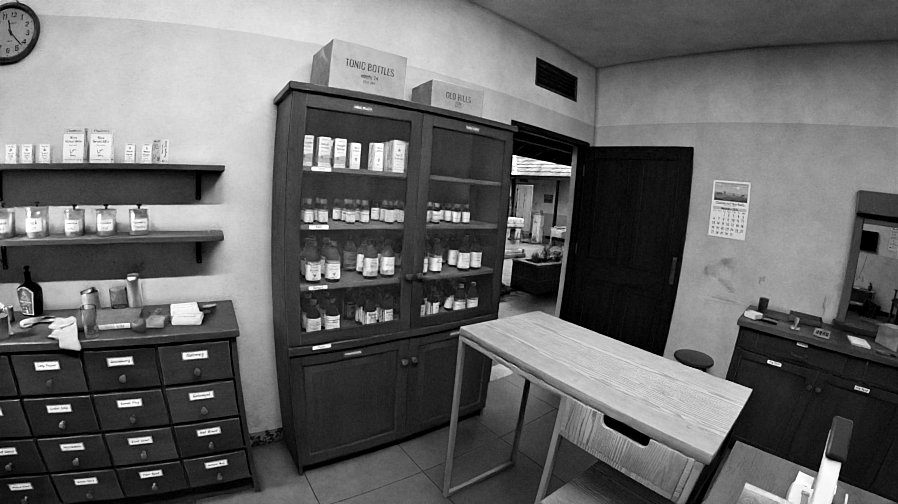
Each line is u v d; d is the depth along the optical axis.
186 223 1.510
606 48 2.686
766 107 1.988
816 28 1.444
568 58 2.910
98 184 1.238
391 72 1.663
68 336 0.963
